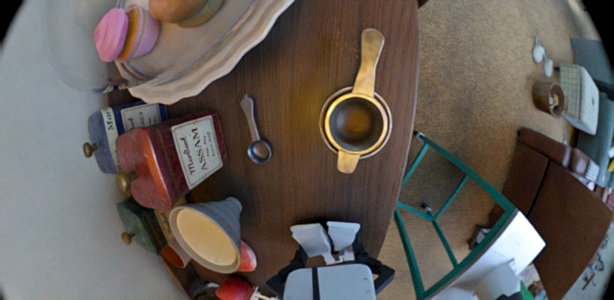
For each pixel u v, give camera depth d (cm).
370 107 17.7
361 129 19.7
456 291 35.6
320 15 16.6
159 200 15.3
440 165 101.9
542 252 36.9
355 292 15.6
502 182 92.3
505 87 67.4
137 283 27.3
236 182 28.0
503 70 63.3
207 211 19.5
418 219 120.5
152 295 30.9
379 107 16.3
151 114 21.8
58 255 9.7
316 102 21.0
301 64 19.5
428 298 39.3
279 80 20.7
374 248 28.1
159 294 33.4
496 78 67.9
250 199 28.7
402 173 22.3
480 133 86.1
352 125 19.8
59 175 12.2
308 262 32.3
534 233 22.9
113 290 20.1
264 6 9.4
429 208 107.6
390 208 24.6
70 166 14.5
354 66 18.5
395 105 19.2
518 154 72.6
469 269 31.6
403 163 21.7
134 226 20.1
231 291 34.5
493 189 33.7
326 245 24.7
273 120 22.9
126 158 14.3
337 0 15.4
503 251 27.4
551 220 36.0
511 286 22.2
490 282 29.0
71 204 14.5
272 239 31.5
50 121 9.2
